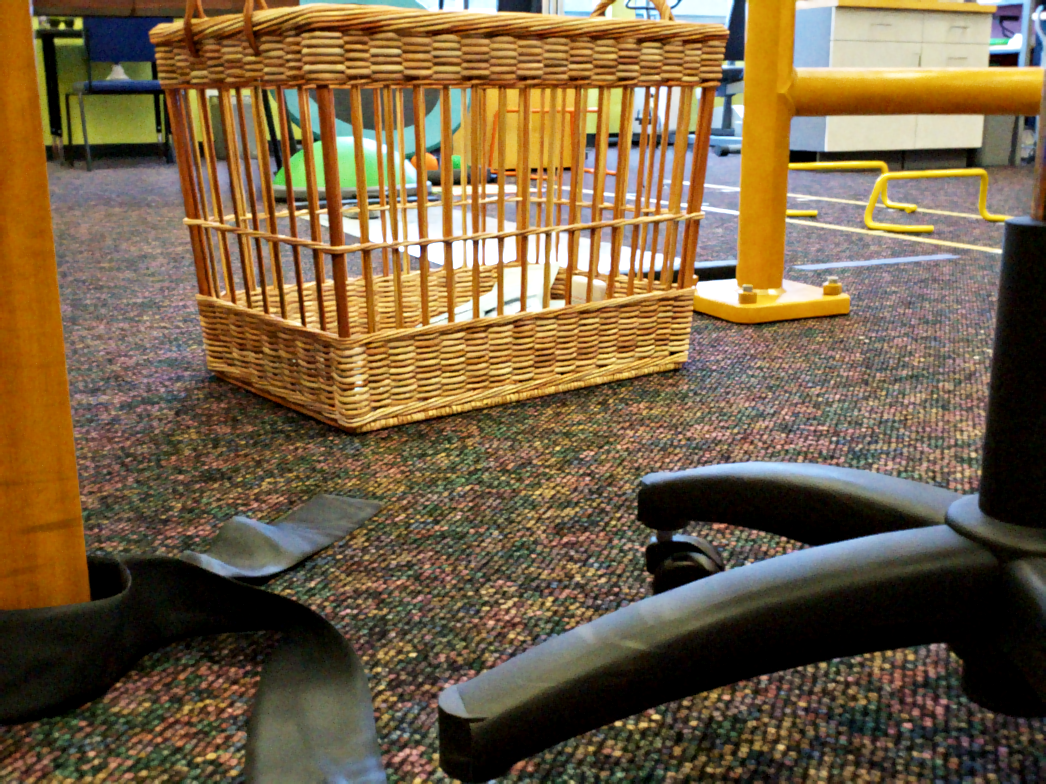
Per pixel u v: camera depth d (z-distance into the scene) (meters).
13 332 0.663
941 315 1.950
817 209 3.781
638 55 1.402
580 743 0.664
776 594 0.526
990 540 0.548
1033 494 0.545
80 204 4.117
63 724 0.686
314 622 0.759
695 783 0.624
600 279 1.682
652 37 1.404
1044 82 0.522
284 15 1.170
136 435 1.277
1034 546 0.537
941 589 0.538
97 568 0.775
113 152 7.173
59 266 2.581
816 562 0.543
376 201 3.792
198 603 0.788
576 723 0.510
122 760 0.648
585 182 5.013
